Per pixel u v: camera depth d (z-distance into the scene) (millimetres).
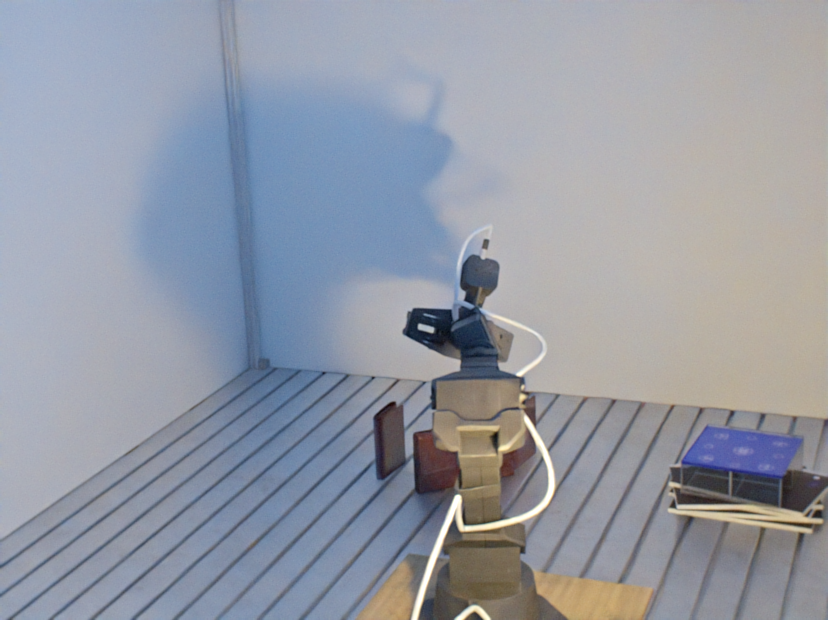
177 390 2472
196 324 2521
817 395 2337
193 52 2443
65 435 2152
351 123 2512
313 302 2654
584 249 2416
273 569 1889
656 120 2300
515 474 2169
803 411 2354
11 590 1861
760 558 1861
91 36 2145
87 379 2199
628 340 2435
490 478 1431
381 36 2440
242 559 1922
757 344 2349
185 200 2452
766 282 2312
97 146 2181
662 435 2301
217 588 1842
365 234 2568
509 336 1824
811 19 2161
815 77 2185
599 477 2164
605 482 2125
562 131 2367
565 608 1734
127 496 2149
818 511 1961
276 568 1891
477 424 1374
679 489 2018
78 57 2116
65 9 2076
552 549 1912
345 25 2459
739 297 2337
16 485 2042
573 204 2399
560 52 2327
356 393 2585
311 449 2306
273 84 2548
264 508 2084
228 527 2025
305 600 1800
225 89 2563
